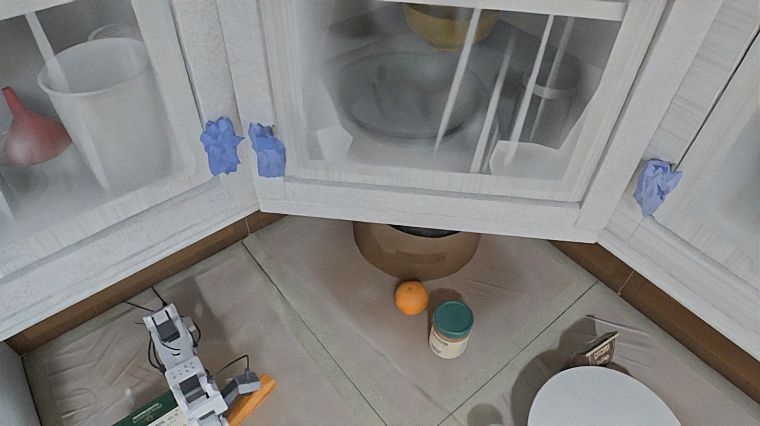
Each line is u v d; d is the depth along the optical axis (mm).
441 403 956
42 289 574
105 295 1055
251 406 915
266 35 535
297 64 558
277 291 1133
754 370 936
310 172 681
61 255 569
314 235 1256
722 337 964
